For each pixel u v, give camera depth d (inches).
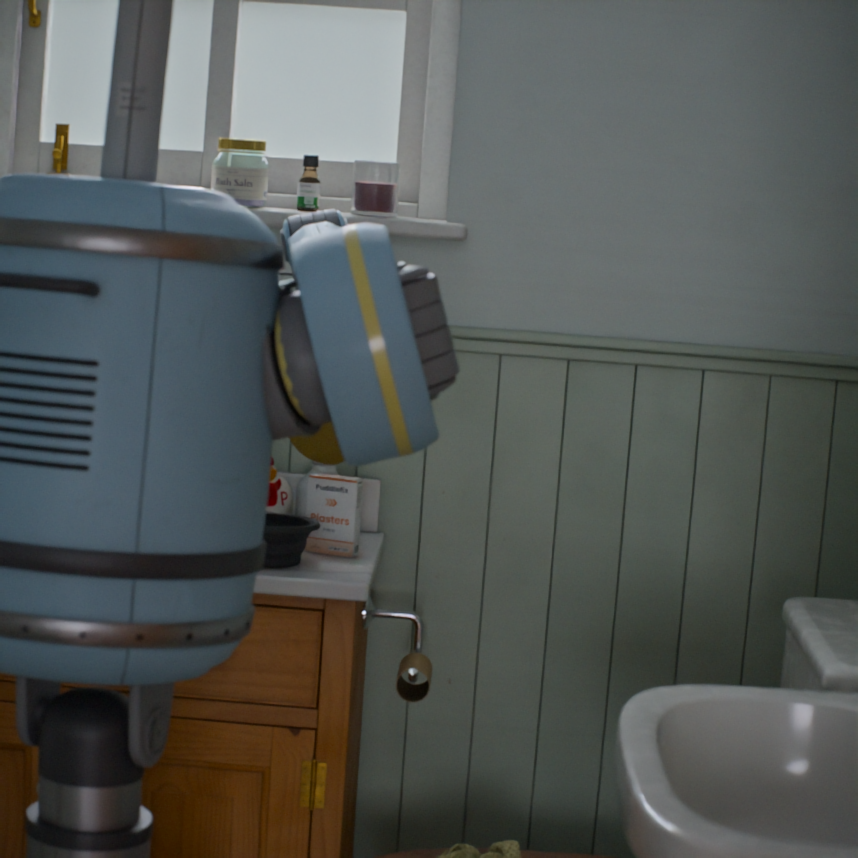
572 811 121.03
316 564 108.37
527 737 120.56
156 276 69.25
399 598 119.72
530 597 119.51
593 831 121.16
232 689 106.28
